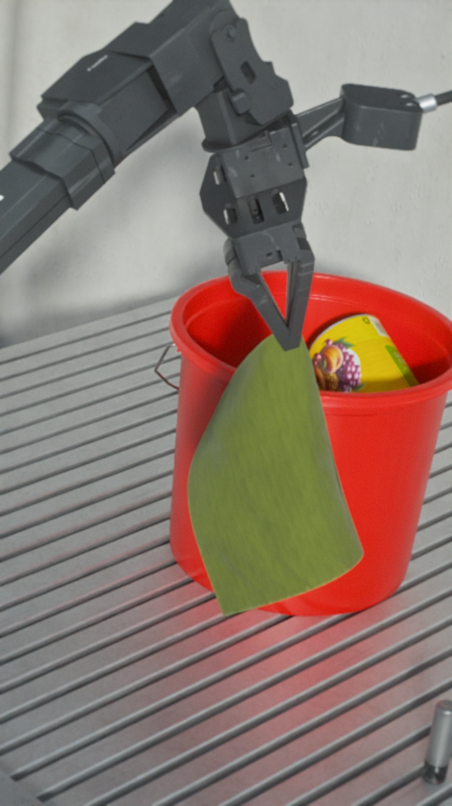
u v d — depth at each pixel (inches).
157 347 85.36
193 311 68.65
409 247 89.03
